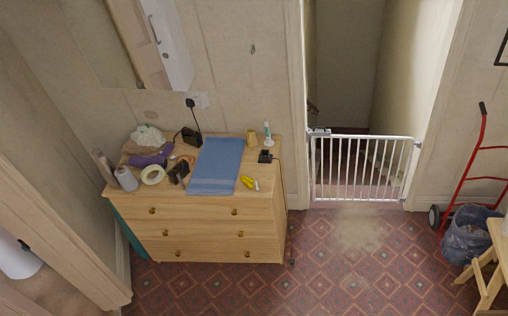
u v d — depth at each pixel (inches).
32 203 60.32
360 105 292.58
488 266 91.48
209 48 73.32
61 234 67.25
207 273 97.87
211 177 78.09
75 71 76.43
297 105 84.01
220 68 76.81
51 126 77.43
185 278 96.52
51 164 72.30
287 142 93.40
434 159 99.59
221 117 86.70
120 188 75.55
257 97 82.66
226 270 98.82
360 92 283.12
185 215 81.14
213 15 68.33
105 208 94.79
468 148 96.74
